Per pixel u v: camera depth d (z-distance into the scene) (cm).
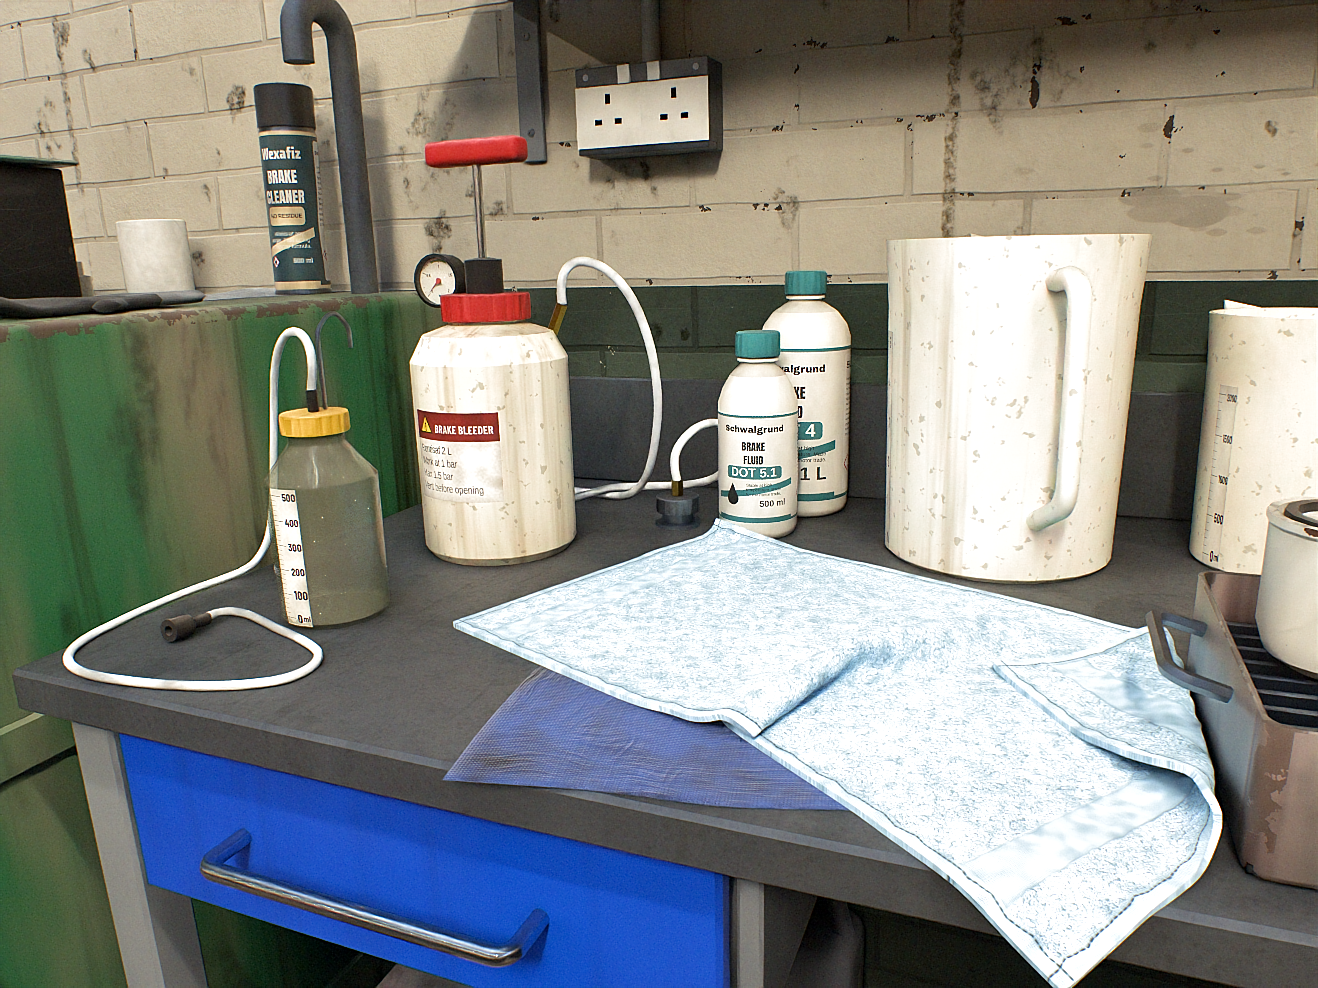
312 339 92.3
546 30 101.8
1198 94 81.1
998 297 67.1
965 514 72.2
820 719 51.4
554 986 51.2
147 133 126.3
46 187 87.3
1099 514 72.3
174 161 125.7
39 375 67.0
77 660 62.7
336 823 54.6
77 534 70.7
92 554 72.0
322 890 56.5
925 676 56.1
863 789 44.5
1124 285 67.5
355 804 53.6
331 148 115.8
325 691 57.3
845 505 96.4
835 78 92.0
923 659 56.7
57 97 131.0
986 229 90.2
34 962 69.5
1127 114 83.5
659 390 86.1
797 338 87.7
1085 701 51.8
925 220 92.1
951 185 90.4
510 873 50.4
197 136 123.2
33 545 67.5
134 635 66.8
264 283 124.9
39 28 129.2
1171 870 37.9
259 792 56.5
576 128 103.3
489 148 75.8
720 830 43.1
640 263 104.3
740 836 42.8
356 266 107.1
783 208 97.0
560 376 80.0
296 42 95.2
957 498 72.3
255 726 53.5
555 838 48.6
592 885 48.4
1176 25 80.4
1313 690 44.7
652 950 48.0
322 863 55.9
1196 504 76.1
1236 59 79.4
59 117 131.7
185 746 56.3
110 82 126.7
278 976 93.9
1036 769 45.8
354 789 53.3
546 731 51.6
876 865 40.5
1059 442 63.8
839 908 102.4
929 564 75.3
